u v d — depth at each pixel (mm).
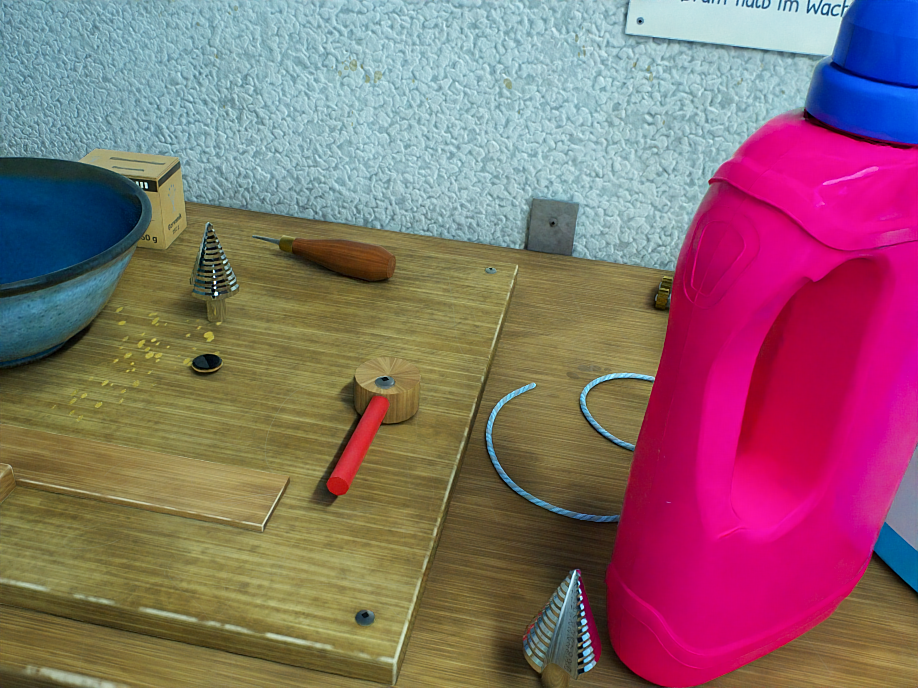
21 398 541
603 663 426
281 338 616
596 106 727
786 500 374
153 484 477
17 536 447
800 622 423
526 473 540
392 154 782
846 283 329
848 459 364
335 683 408
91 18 771
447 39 722
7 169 627
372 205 810
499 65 725
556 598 383
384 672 403
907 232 305
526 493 519
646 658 402
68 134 833
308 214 827
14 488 473
